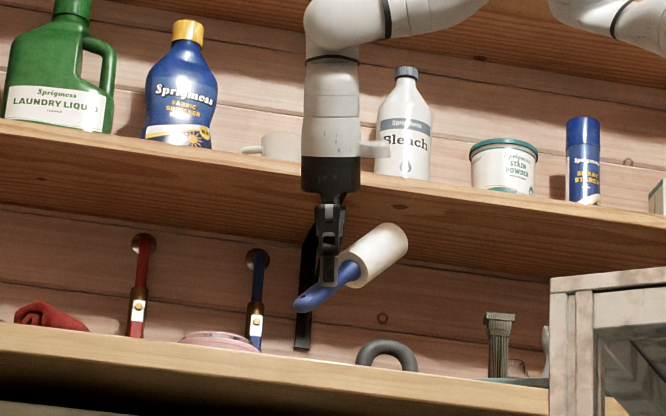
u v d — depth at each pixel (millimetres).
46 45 2489
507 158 2567
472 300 2664
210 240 2606
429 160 2598
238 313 2570
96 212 2558
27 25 2684
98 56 2690
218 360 1813
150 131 2473
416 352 2608
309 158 2037
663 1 1872
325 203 2028
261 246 2621
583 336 1464
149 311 2538
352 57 2071
